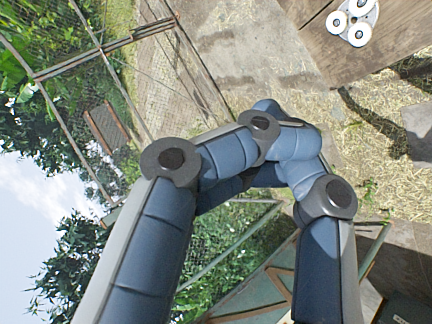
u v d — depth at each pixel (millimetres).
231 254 2624
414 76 820
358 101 1149
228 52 1901
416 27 288
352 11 321
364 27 321
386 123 1061
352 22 349
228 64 2019
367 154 1298
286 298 2448
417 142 951
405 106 913
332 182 70
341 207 64
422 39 289
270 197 2896
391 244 1473
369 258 1234
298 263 62
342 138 1421
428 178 999
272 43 1432
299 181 77
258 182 89
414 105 875
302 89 1479
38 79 1580
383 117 1055
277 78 1619
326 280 50
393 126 1031
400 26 299
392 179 1208
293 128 71
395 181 1194
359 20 332
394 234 1399
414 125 922
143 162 52
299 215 78
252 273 2373
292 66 1423
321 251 57
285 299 2462
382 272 1736
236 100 2296
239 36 1651
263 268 2432
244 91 2082
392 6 295
